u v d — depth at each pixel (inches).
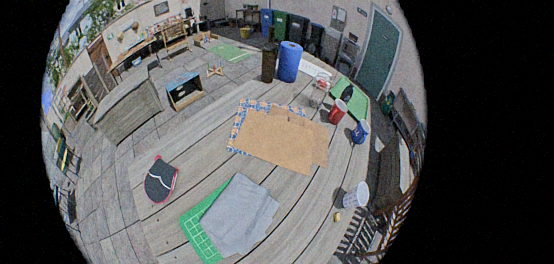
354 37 50.35
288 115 20.30
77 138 55.95
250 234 9.67
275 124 19.30
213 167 15.87
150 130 58.79
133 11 95.71
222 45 124.37
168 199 12.99
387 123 44.31
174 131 19.90
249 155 16.64
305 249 7.87
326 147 15.79
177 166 16.01
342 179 12.10
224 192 13.06
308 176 13.73
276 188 13.50
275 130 18.61
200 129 19.87
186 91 74.32
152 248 8.15
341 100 16.98
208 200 13.08
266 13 116.16
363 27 46.27
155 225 10.44
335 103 16.68
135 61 125.57
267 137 17.95
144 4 101.53
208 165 16.07
